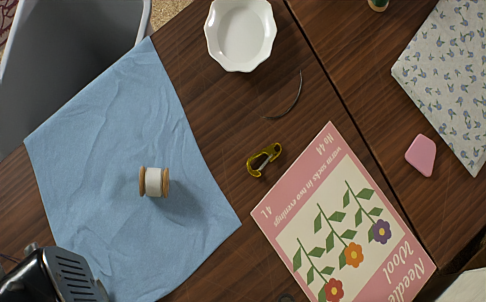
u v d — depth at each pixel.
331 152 0.667
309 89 0.689
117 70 0.697
